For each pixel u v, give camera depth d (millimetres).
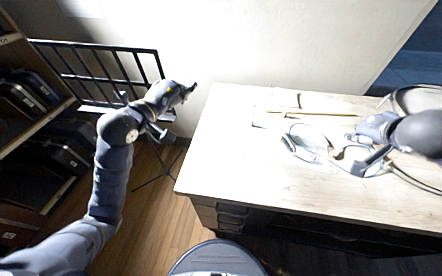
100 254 976
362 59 745
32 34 898
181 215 1124
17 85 866
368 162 292
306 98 789
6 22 800
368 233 701
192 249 780
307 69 816
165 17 737
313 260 966
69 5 758
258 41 753
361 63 758
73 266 253
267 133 633
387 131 290
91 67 1006
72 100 1129
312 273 927
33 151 1005
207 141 605
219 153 569
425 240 686
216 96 793
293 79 867
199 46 811
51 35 886
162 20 748
